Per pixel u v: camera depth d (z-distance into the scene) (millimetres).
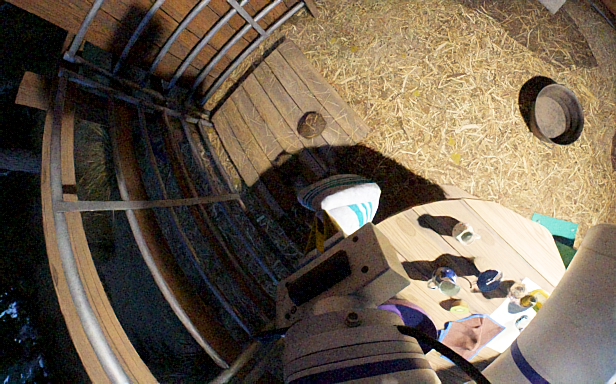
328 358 71
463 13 1492
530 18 1504
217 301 999
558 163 1282
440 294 579
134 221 335
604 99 1385
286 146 1190
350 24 1457
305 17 1472
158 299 871
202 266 518
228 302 495
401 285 153
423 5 1496
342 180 372
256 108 1233
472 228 582
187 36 849
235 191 1068
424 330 539
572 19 1528
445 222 629
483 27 1471
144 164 1190
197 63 1030
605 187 1246
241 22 1129
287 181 1112
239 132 1199
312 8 1360
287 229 1172
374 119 1317
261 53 1410
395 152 1285
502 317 556
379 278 142
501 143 1304
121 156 456
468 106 1344
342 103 1246
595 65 1442
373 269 148
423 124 1321
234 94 1251
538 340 92
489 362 508
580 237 1176
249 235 1148
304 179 1155
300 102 1244
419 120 1325
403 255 606
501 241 616
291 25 1458
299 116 1226
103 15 278
